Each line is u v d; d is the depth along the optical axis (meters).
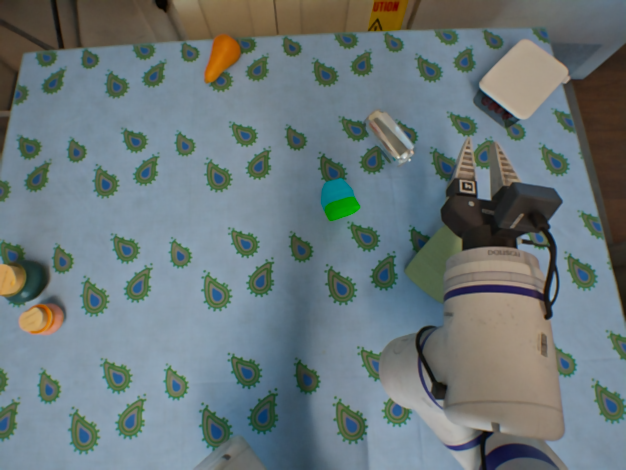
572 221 0.712
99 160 0.754
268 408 0.629
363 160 0.748
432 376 0.326
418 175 0.739
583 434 0.613
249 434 0.619
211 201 0.728
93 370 0.647
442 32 0.831
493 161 0.431
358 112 0.777
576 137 0.759
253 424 0.623
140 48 0.826
